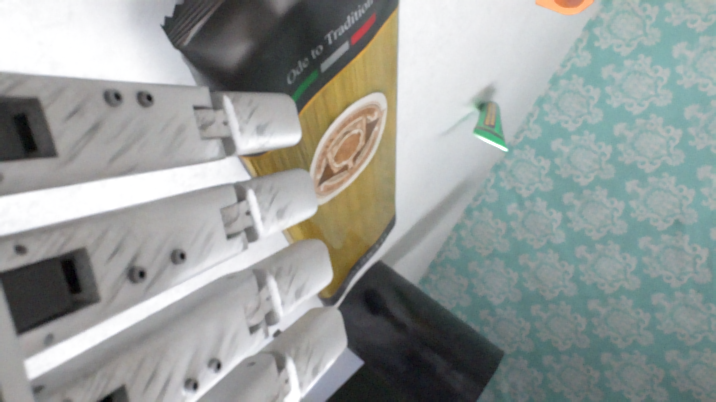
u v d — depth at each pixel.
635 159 0.795
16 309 0.061
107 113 0.076
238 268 0.284
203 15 0.144
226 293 0.097
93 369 0.070
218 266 0.264
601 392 0.862
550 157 0.845
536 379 0.904
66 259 0.071
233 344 0.095
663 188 0.784
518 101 0.713
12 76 0.064
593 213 0.829
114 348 0.076
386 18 0.217
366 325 0.522
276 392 0.110
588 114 0.813
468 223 0.917
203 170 0.205
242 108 0.110
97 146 0.073
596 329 0.851
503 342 0.920
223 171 0.217
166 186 0.193
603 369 0.855
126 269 0.075
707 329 0.787
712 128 0.751
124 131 0.078
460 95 0.453
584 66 0.807
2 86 0.062
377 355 0.520
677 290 0.795
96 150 0.073
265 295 0.112
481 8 0.367
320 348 0.127
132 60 0.149
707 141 0.755
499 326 0.919
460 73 0.415
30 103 0.067
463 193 0.794
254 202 0.110
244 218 0.109
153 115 0.085
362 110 0.246
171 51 0.158
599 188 0.820
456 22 0.342
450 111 0.456
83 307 0.068
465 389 0.486
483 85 0.500
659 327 0.812
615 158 0.806
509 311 0.907
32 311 0.063
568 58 0.815
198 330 0.087
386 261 0.610
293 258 0.123
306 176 0.132
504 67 0.528
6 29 0.119
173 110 0.089
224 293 0.097
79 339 0.205
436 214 0.706
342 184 0.285
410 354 0.504
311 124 0.216
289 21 0.165
